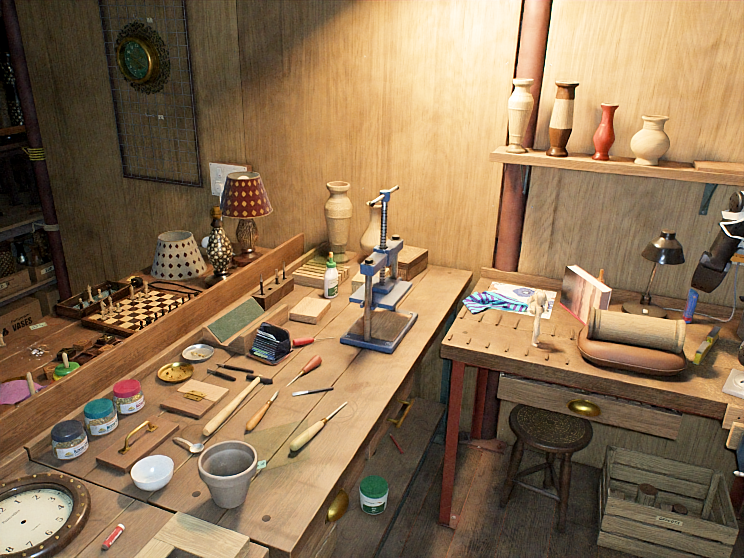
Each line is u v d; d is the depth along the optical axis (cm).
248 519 114.4
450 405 197.3
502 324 197.4
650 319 172.7
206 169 268.2
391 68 220.1
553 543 210.7
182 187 277.0
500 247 228.2
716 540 207.4
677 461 219.9
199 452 131.4
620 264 214.5
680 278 208.5
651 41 186.3
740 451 149.0
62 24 269.2
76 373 151.8
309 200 253.8
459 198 228.4
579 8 190.4
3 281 310.9
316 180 249.0
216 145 261.5
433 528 215.8
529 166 215.4
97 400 138.8
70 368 158.7
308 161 247.2
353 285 207.2
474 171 222.4
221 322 178.7
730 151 189.0
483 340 186.9
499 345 184.1
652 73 189.3
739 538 214.8
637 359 168.4
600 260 216.7
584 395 176.1
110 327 190.6
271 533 111.4
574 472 245.0
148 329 174.7
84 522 111.1
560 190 213.1
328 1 220.0
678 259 176.2
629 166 182.6
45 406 144.4
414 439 235.2
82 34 267.1
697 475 219.0
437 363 259.1
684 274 207.5
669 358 167.4
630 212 206.9
